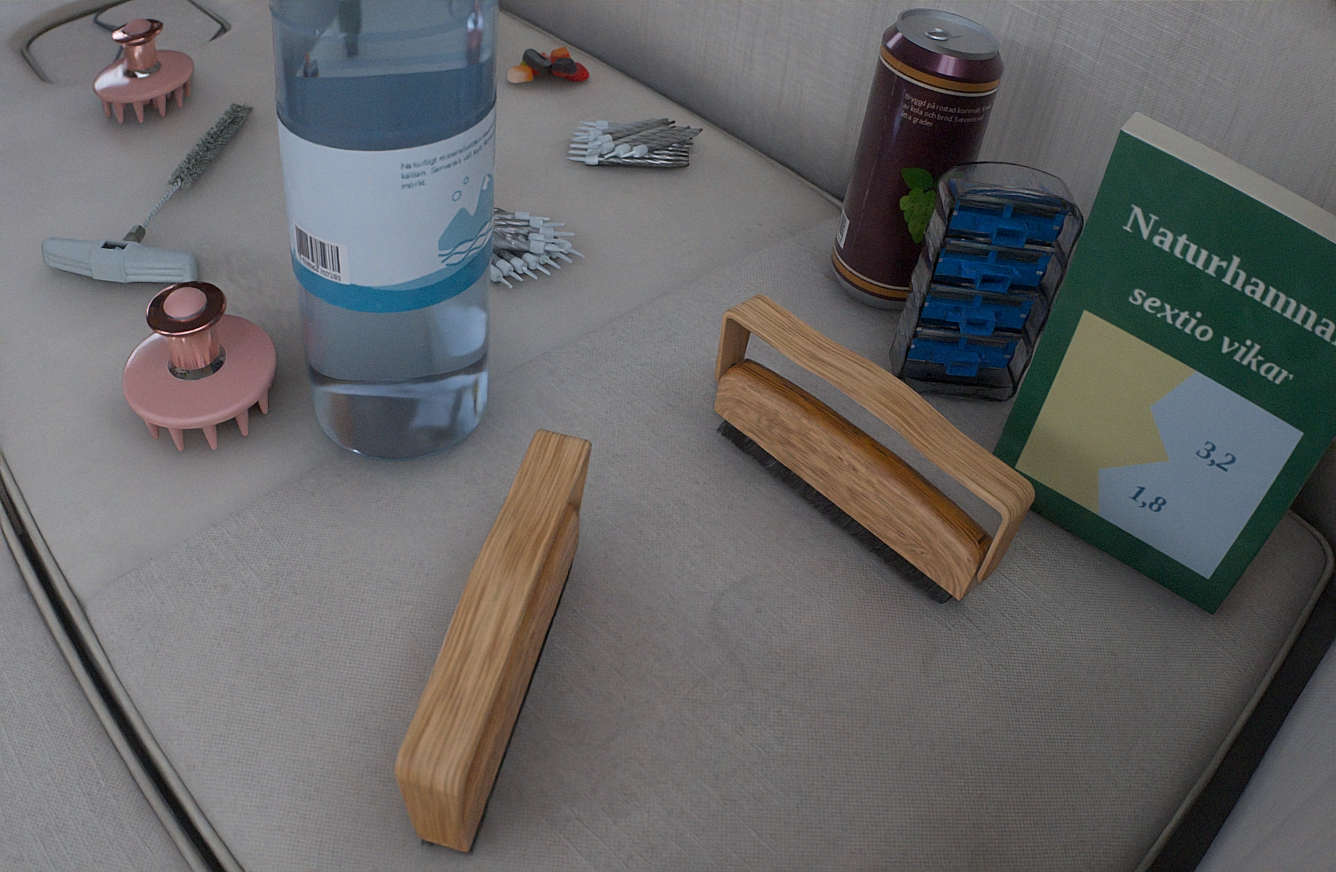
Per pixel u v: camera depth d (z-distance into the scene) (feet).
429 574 1.517
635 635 1.478
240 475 1.611
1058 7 1.842
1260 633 1.598
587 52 2.942
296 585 1.473
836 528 1.658
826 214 2.354
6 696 1.274
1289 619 1.641
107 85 2.267
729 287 2.079
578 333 1.965
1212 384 1.402
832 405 1.855
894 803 1.327
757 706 1.412
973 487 1.397
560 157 2.336
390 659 1.411
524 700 1.391
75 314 1.824
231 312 1.864
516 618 1.177
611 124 2.414
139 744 1.507
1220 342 1.362
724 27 2.488
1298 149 1.609
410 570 1.517
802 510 1.679
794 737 1.383
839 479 1.594
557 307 1.981
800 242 2.233
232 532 1.533
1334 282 1.208
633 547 1.591
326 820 1.232
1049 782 1.370
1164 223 1.328
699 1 2.503
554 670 1.428
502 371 1.870
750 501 1.682
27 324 1.795
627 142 2.331
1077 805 1.347
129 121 2.322
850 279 2.023
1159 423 1.490
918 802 1.331
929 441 1.442
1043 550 1.675
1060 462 1.639
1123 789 1.370
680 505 1.662
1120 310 1.439
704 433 1.783
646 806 1.296
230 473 1.610
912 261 1.946
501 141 2.362
